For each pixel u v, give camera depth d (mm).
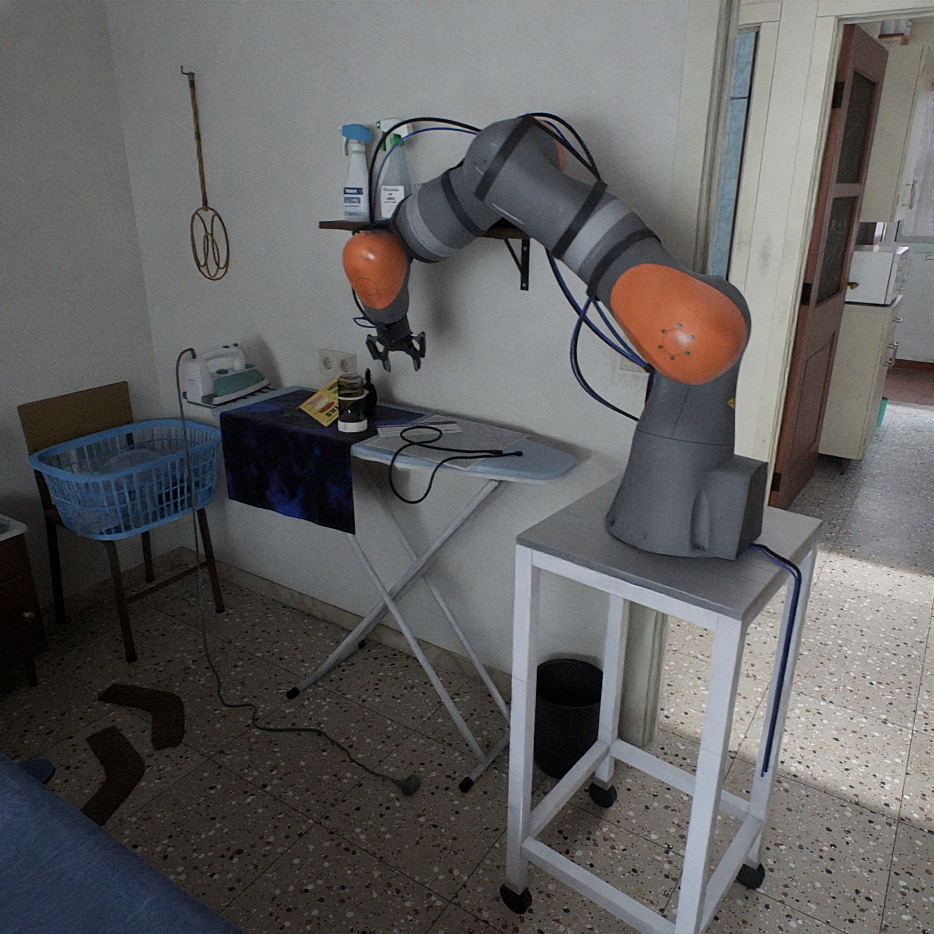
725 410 1270
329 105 2087
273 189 2288
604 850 1808
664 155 1643
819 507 3707
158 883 1116
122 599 2430
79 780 2007
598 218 1217
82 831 1201
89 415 2606
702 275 1197
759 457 3316
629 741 2144
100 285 2623
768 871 1756
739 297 1196
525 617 1385
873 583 3012
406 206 1417
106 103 2517
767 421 3253
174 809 1917
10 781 1299
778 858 1790
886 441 4650
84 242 2547
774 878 1739
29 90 2314
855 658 2540
